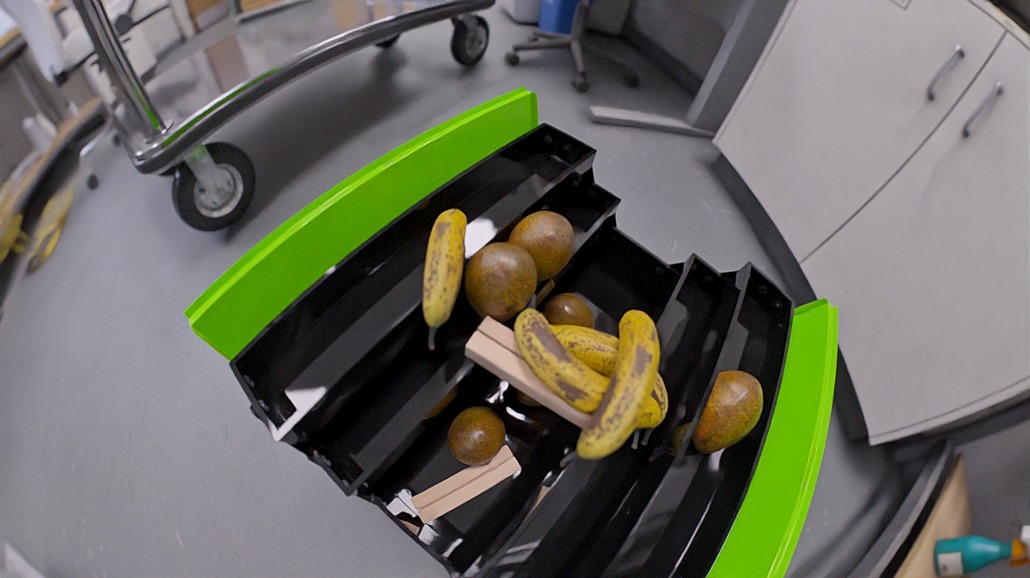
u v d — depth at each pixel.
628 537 0.214
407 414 0.344
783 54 0.456
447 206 0.407
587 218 0.510
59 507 0.203
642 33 1.354
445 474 0.413
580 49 0.966
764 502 0.222
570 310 0.466
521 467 0.426
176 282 0.502
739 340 0.371
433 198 0.371
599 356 0.308
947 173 0.188
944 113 0.157
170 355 0.430
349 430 0.327
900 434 0.307
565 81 1.013
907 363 0.311
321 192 0.644
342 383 0.260
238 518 0.332
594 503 0.315
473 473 0.391
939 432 0.296
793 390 0.286
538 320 0.297
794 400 0.275
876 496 0.384
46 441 0.252
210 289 0.230
